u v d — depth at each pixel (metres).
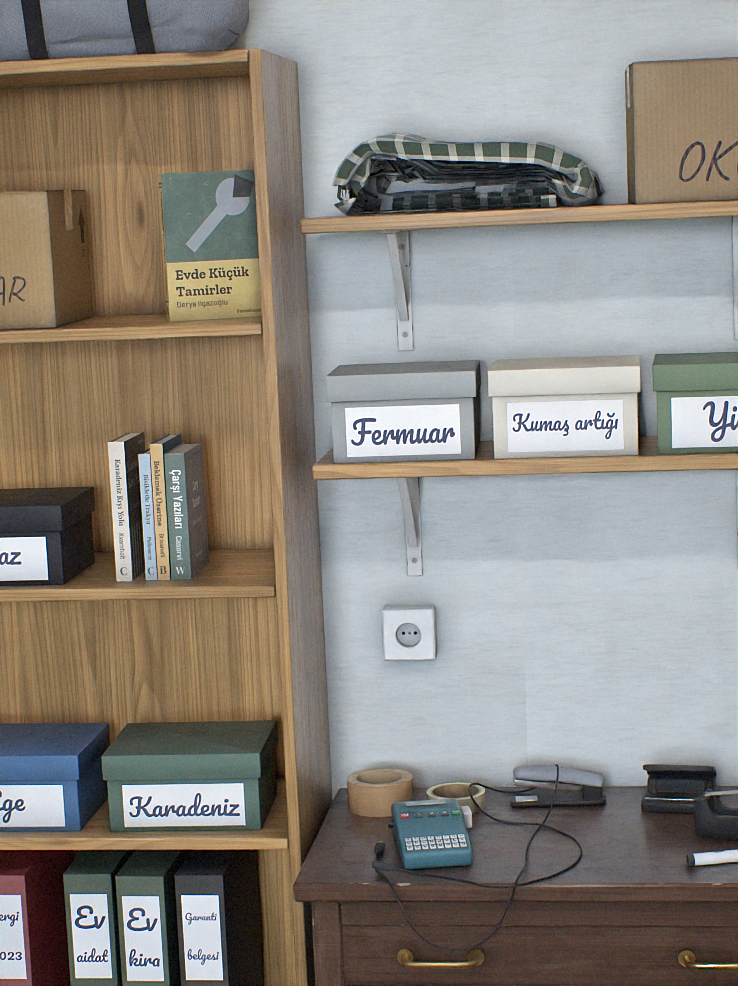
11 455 3.254
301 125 3.127
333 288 3.161
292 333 3.003
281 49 3.113
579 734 3.223
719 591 3.160
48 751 3.053
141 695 3.290
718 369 2.883
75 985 3.072
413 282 3.144
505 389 2.925
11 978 3.079
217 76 3.098
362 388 2.948
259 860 3.309
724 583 3.157
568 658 3.206
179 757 3.004
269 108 2.853
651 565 3.167
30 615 3.292
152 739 3.095
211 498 3.224
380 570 3.222
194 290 2.973
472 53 3.079
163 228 2.955
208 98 3.126
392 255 3.029
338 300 3.163
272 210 2.858
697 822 2.954
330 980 2.867
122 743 3.080
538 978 2.836
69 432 3.236
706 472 3.134
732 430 2.898
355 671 3.253
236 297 2.994
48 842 3.020
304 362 3.107
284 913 3.318
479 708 3.237
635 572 3.172
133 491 3.015
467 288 3.135
